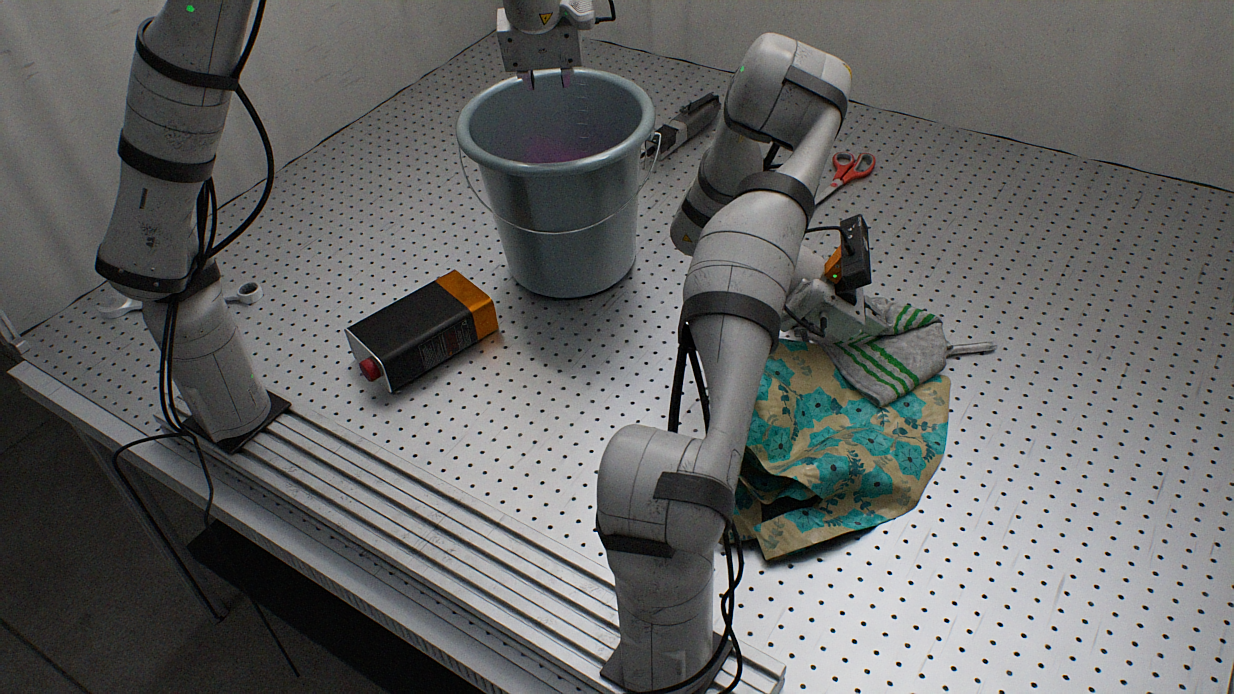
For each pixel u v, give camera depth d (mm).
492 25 2175
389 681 1670
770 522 1105
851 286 1187
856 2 1724
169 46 869
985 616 1033
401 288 1514
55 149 1436
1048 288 1415
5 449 2442
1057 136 1665
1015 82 1649
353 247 1603
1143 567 1065
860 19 1740
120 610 2065
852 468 1112
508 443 1260
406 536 1111
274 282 1547
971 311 1389
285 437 1239
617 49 2074
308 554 1154
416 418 1304
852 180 1652
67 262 1513
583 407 1299
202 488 1241
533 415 1294
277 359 1410
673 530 732
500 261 1549
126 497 1716
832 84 884
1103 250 1470
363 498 1156
